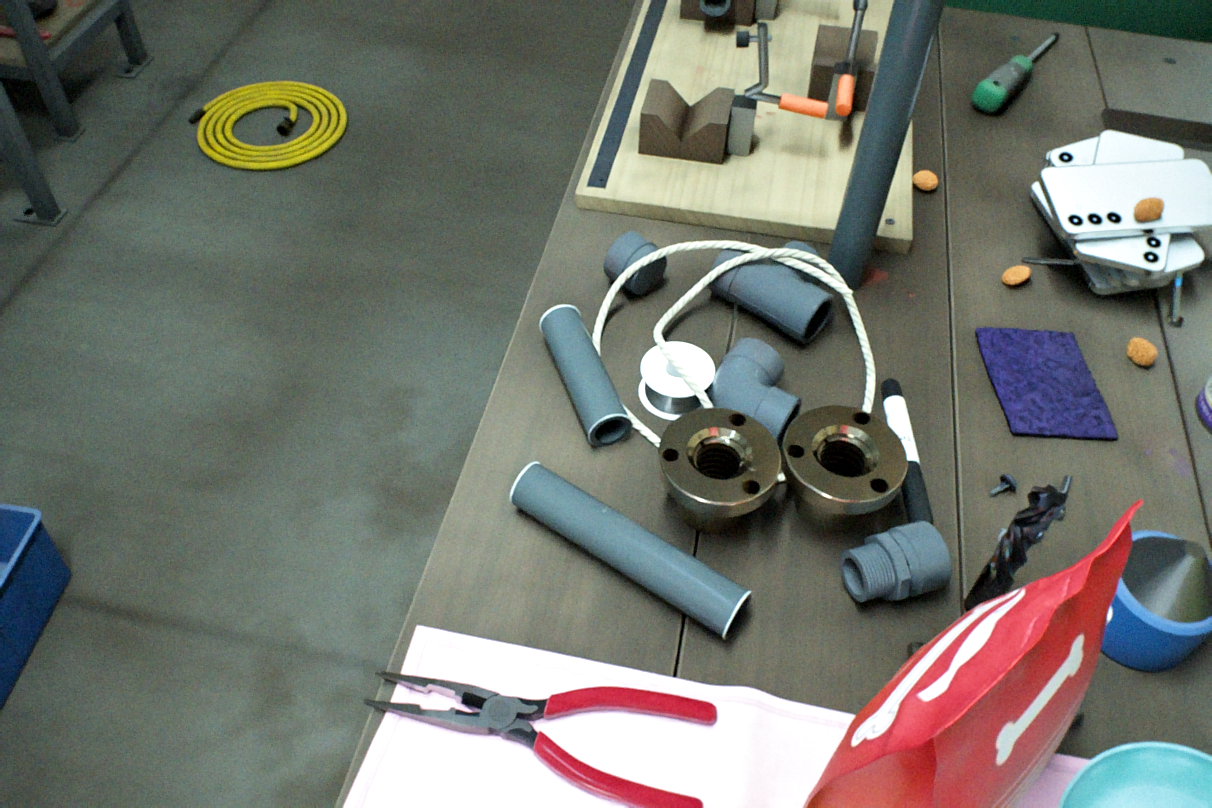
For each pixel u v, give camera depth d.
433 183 2.358
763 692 0.588
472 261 2.177
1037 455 0.718
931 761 0.387
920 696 0.374
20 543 1.480
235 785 1.418
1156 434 0.733
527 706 0.572
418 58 2.725
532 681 0.595
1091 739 0.577
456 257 2.185
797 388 0.757
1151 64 1.086
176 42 2.764
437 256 2.186
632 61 1.030
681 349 0.744
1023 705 0.364
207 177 2.357
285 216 2.266
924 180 0.915
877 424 0.655
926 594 0.640
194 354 1.976
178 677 1.525
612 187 0.891
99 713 1.484
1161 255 0.774
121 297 2.080
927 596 0.640
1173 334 0.803
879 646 0.616
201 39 2.776
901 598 0.615
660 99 0.906
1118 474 0.707
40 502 1.735
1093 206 0.788
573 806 0.547
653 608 0.630
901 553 0.609
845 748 0.405
